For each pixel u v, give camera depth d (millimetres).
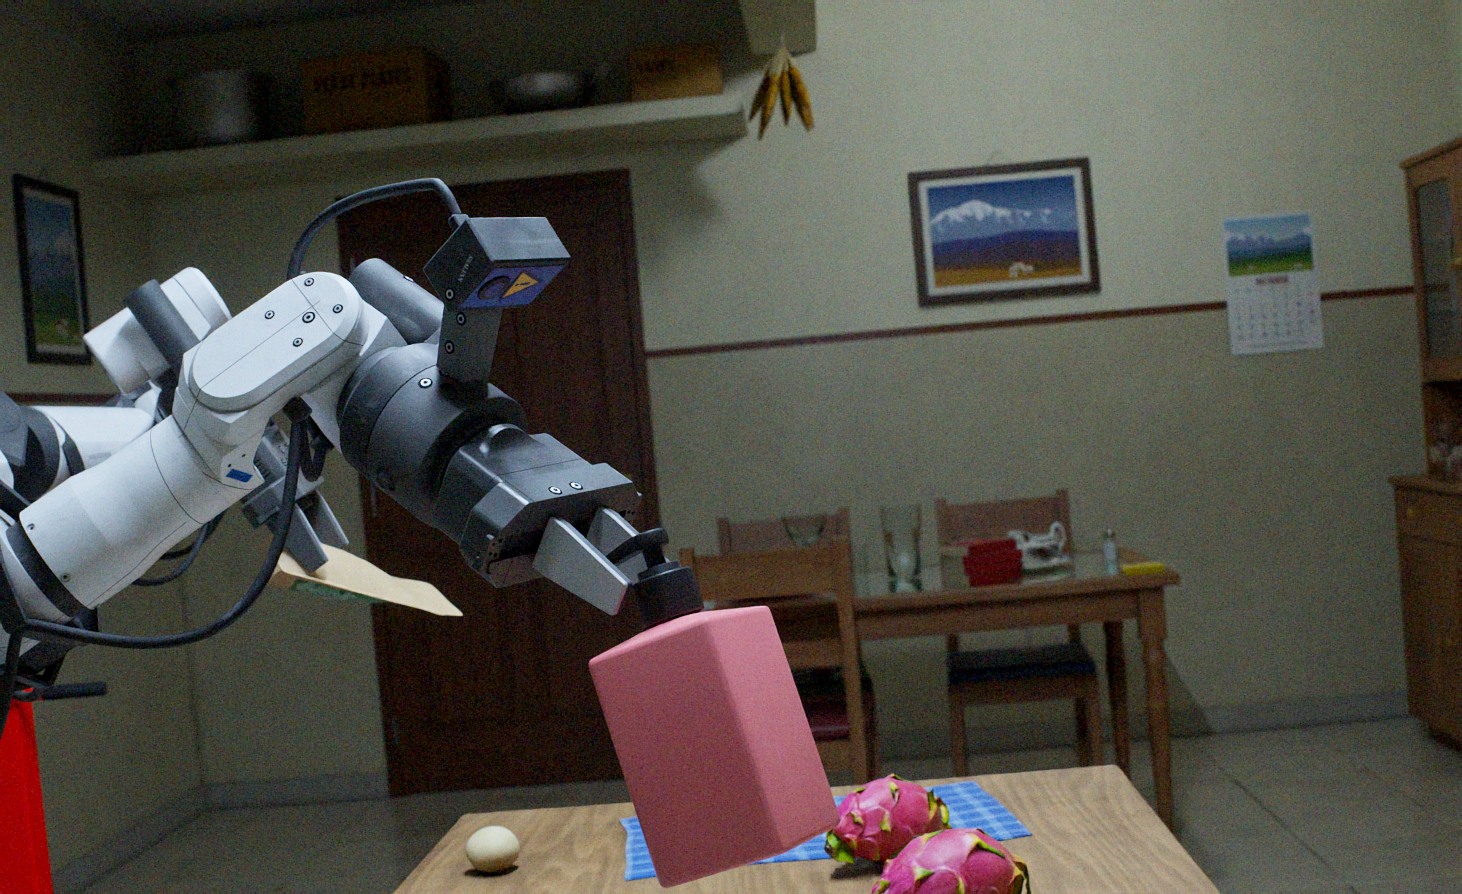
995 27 6038
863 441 6108
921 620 4538
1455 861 4255
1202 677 6077
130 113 6113
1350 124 5988
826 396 6109
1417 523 5479
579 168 6125
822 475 6118
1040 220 6043
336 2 5922
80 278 5552
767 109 5504
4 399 1612
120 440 1736
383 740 6226
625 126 5702
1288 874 4297
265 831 5831
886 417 6101
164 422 1047
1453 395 5663
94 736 5399
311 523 1665
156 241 6207
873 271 6086
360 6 6010
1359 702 6040
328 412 1041
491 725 6207
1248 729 6063
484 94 6132
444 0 6039
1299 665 6058
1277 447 6038
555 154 6127
